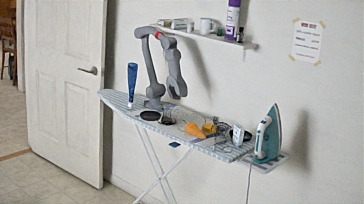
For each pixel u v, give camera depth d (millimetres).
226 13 2254
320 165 2069
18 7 4694
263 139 1923
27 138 3833
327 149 2026
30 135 3614
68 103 3108
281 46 2081
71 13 2859
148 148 2889
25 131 3974
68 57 2979
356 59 1839
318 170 2081
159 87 2413
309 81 2020
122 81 2922
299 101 2079
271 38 2109
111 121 3096
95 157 3049
